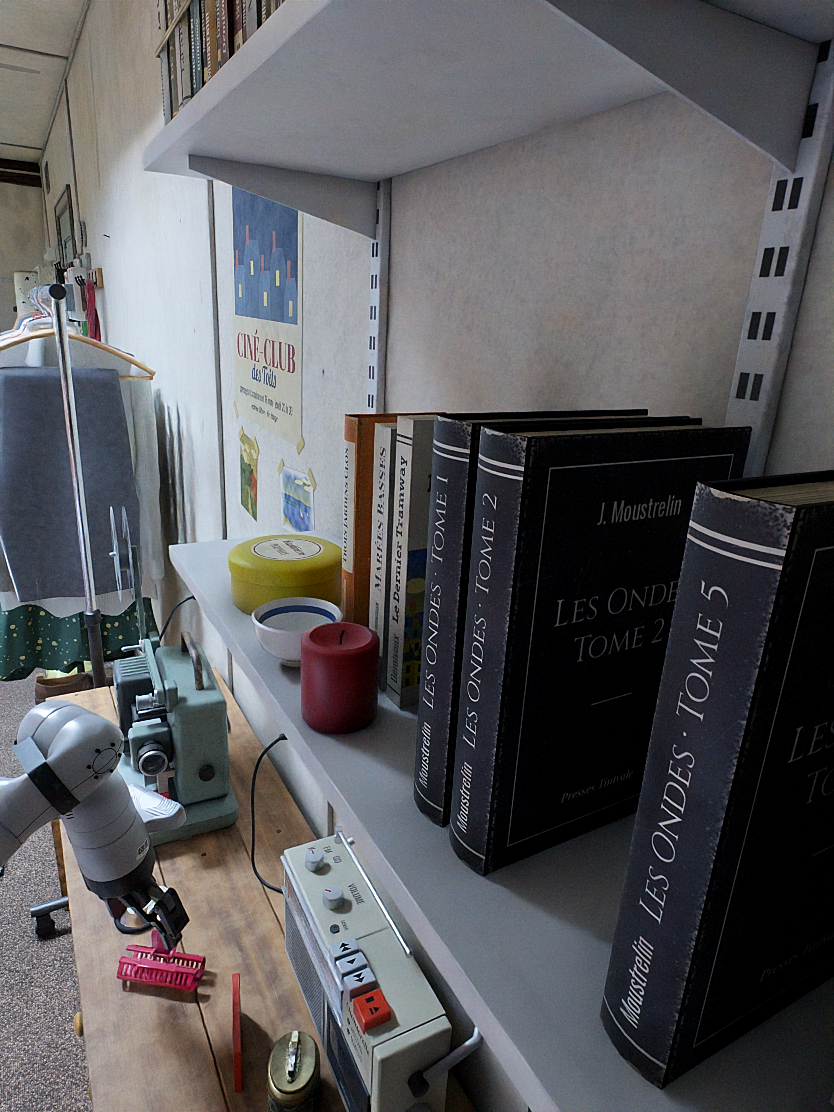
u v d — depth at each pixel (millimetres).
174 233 1618
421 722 402
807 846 265
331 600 686
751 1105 266
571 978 314
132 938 966
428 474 474
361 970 730
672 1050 264
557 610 336
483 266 608
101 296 2910
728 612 214
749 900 256
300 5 344
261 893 1052
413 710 524
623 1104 264
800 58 333
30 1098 1434
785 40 325
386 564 515
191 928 987
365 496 583
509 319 586
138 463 1806
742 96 323
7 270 5720
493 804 356
